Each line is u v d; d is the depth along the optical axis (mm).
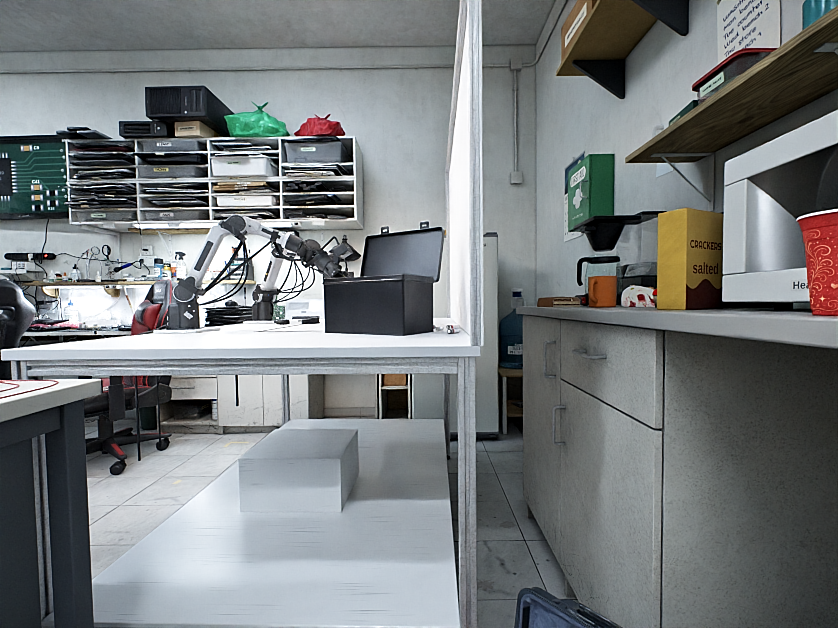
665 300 763
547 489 1334
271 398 2760
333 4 2649
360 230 3151
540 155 3012
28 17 2733
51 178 3065
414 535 1161
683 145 1167
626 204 1759
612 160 1861
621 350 825
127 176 2806
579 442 1055
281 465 1293
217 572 1010
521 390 3199
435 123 3117
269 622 849
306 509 1296
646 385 735
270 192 2806
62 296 3172
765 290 606
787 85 846
